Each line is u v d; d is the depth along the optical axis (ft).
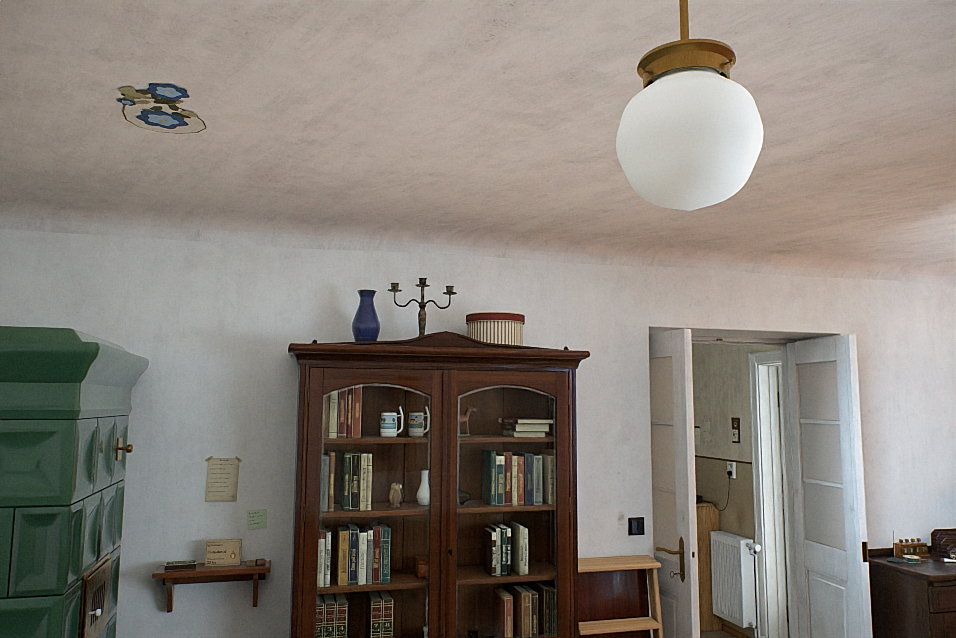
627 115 3.189
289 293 10.115
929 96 5.840
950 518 12.628
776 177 7.932
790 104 6.007
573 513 9.754
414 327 10.523
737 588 17.096
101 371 7.285
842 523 11.885
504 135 6.730
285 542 9.737
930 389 12.821
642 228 10.251
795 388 13.134
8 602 6.461
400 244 10.579
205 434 9.624
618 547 10.965
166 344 9.623
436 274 10.696
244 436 9.749
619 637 10.623
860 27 4.778
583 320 11.229
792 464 13.163
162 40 5.002
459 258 10.815
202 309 9.792
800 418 13.052
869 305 12.681
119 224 9.589
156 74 5.523
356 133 6.694
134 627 9.157
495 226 10.196
